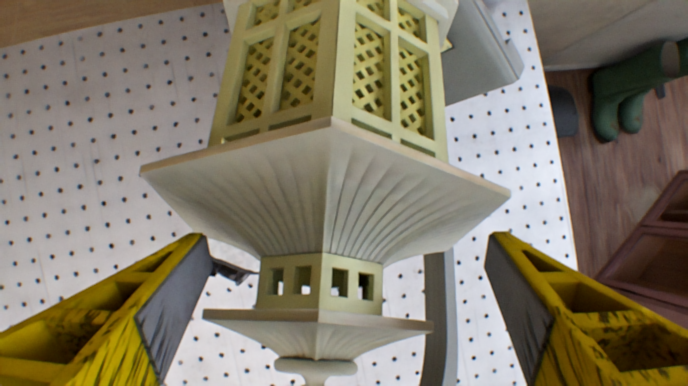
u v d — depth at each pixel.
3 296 0.427
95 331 0.065
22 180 0.432
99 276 0.441
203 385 0.452
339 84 0.086
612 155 1.391
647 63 1.096
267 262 0.094
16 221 0.431
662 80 1.078
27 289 0.431
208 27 0.459
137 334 0.069
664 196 1.385
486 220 0.492
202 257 0.098
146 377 0.071
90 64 0.443
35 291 0.432
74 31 0.441
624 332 0.061
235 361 0.457
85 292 0.073
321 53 0.090
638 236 1.347
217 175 0.081
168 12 0.454
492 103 0.495
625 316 0.062
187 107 0.455
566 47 1.105
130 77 0.448
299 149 0.070
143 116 0.449
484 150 0.493
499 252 0.090
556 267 0.079
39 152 0.435
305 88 0.094
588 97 1.383
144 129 0.449
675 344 0.057
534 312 0.070
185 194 0.089
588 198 1.377
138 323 0.068
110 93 0.445
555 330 0.064
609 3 0.791
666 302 1.046
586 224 1.374
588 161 1.379
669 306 1.024
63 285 0.436
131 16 0.444
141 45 0.452
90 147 0.442
